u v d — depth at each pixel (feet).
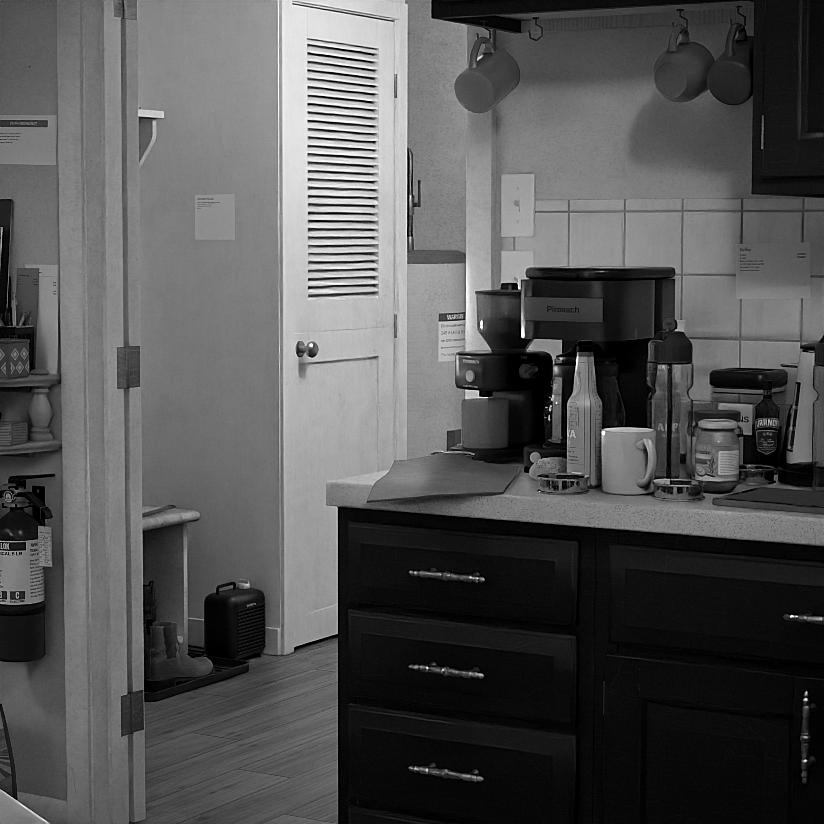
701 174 11.656
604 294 10.692
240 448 20.912
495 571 10.197
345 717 10.804
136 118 14.398
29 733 14.596
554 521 9.959
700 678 9.670
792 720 9.451
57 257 14.138
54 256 14.152
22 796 14.641
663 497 9.884
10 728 14.687
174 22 20.946
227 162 20.734
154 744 17.181
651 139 11.798
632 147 11.863
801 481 10.409
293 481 20.833
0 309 14.323
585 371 10.313
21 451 13.968
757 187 10.430
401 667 10.523
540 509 9.993
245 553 20.977
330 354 21.410
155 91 21.135
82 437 14.093
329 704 18.667
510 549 10.158
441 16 11.300
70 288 14.030
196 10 20.794
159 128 21.143
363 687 10.669
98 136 14.053
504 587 10.178
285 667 20.262
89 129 13.967
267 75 20.406
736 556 9.567
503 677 10.218
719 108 11.571
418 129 25.249
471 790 10.362
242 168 20.644
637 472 10.058
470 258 12.411
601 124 11.954
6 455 14.443
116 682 14.439
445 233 25.161
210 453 21.112
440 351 23.657
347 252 21.620
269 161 20.469
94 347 14.121
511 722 10.290
